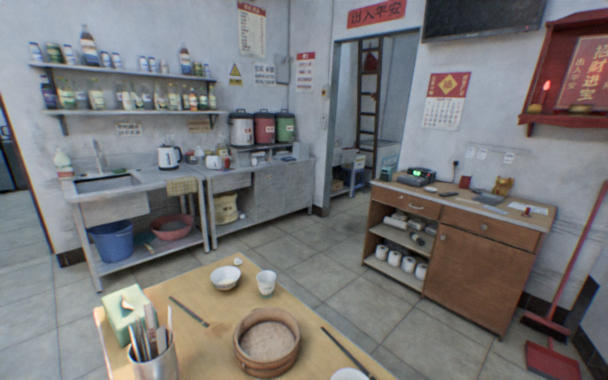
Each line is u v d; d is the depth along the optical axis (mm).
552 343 1671
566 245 1765
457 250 1789
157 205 2684
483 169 2019
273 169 2849
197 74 2504
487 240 1643
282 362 725
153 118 2443
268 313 898
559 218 1762
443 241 1845
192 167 2576
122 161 2356
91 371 1445
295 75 3261
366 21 2446
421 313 1943
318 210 3482
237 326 816
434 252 1910
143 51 2252
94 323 1746
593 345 1564
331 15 2689
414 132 2343
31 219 3111
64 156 2014
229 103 2914
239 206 3103
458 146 2111
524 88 1751
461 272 1801
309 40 2984
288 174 3025
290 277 2279
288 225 3223
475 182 2078
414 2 2120
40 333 1659
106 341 826
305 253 2646
